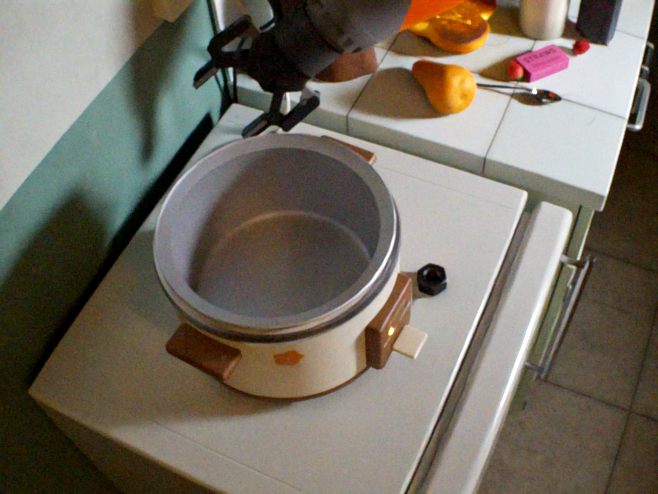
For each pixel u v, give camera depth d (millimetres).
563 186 951
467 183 954
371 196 757
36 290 846
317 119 1072
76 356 847
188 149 1072
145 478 889
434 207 936
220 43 841
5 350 822
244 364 719
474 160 992
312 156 797
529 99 1036
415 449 757
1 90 690
